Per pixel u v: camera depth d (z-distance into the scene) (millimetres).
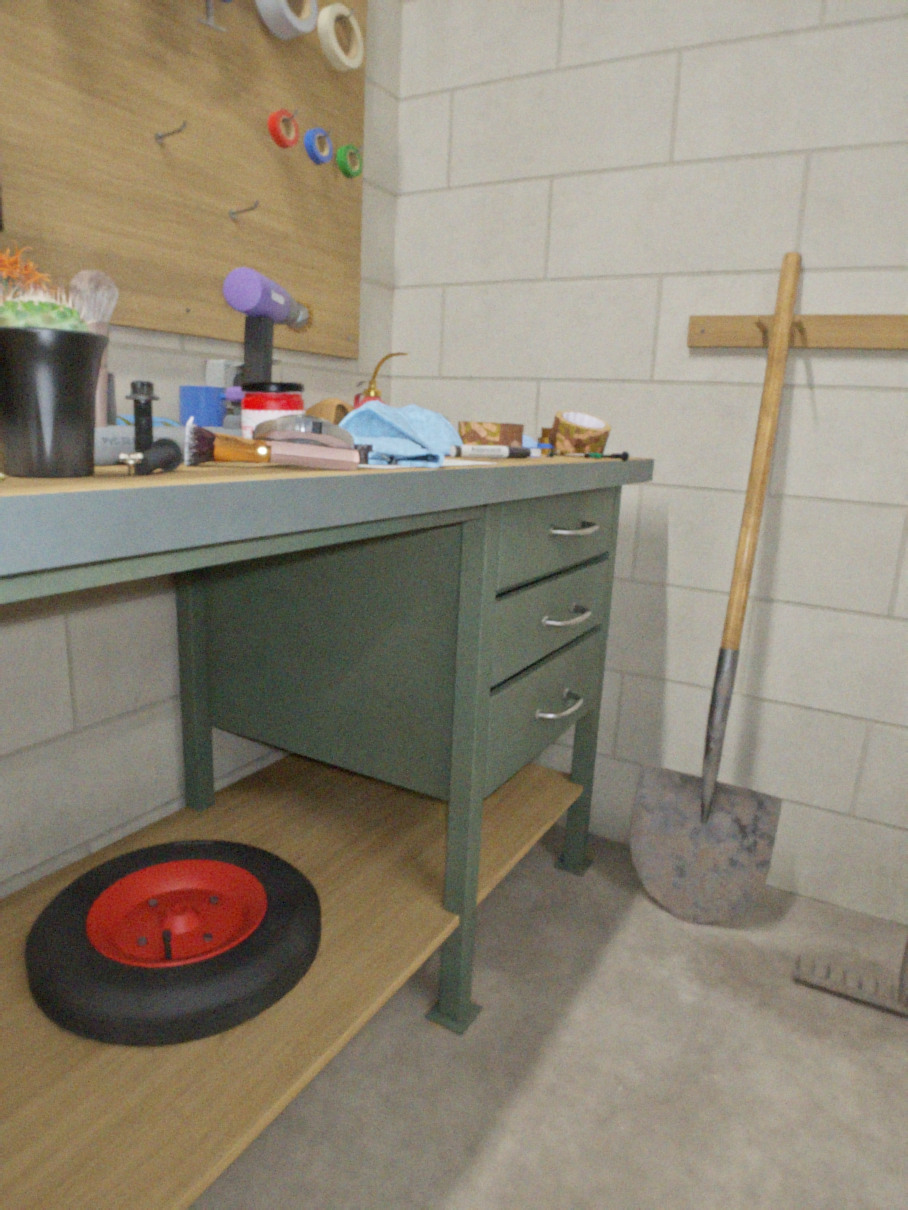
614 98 1497
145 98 1156
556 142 1572
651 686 1696
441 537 1103
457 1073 1133
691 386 1534
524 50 1566
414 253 1785
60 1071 851
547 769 1707
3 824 1174
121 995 870
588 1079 1131
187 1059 882
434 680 1156
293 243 1489
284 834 1388
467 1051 1176
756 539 1399
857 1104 1093
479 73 1624
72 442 510
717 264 1465
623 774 1770
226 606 1350
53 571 500
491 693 1151
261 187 1393
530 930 1477
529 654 1229
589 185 1556
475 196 1683
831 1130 1049
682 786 1524
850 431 1406
